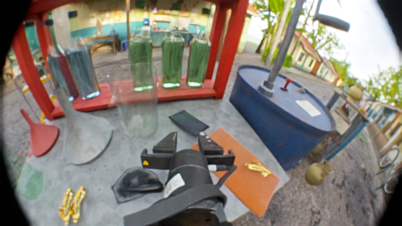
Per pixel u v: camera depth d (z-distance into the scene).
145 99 0.368
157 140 0.296
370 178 0.828
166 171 0.238
